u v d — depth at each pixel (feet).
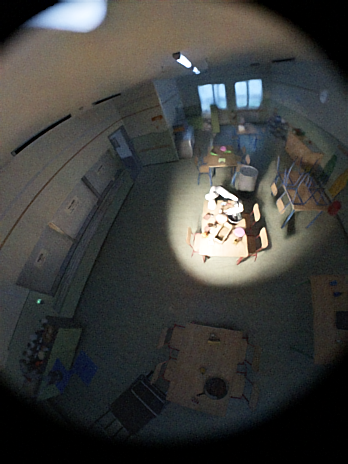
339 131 4.681
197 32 1.317
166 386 4.381
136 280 9.266
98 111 10.377
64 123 7.625
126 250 11.188
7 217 5.008
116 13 0.524
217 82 15.291
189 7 0.610
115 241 12.184
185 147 15.618
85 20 0.361
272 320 4.951
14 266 5.182
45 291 7.122
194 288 7.745
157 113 12.325
